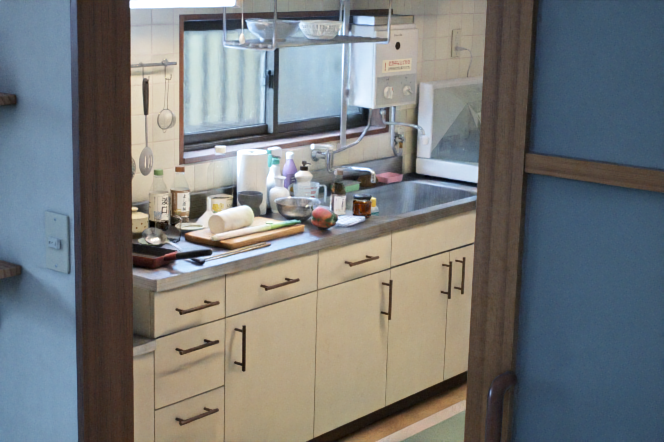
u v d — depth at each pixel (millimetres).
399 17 4990
